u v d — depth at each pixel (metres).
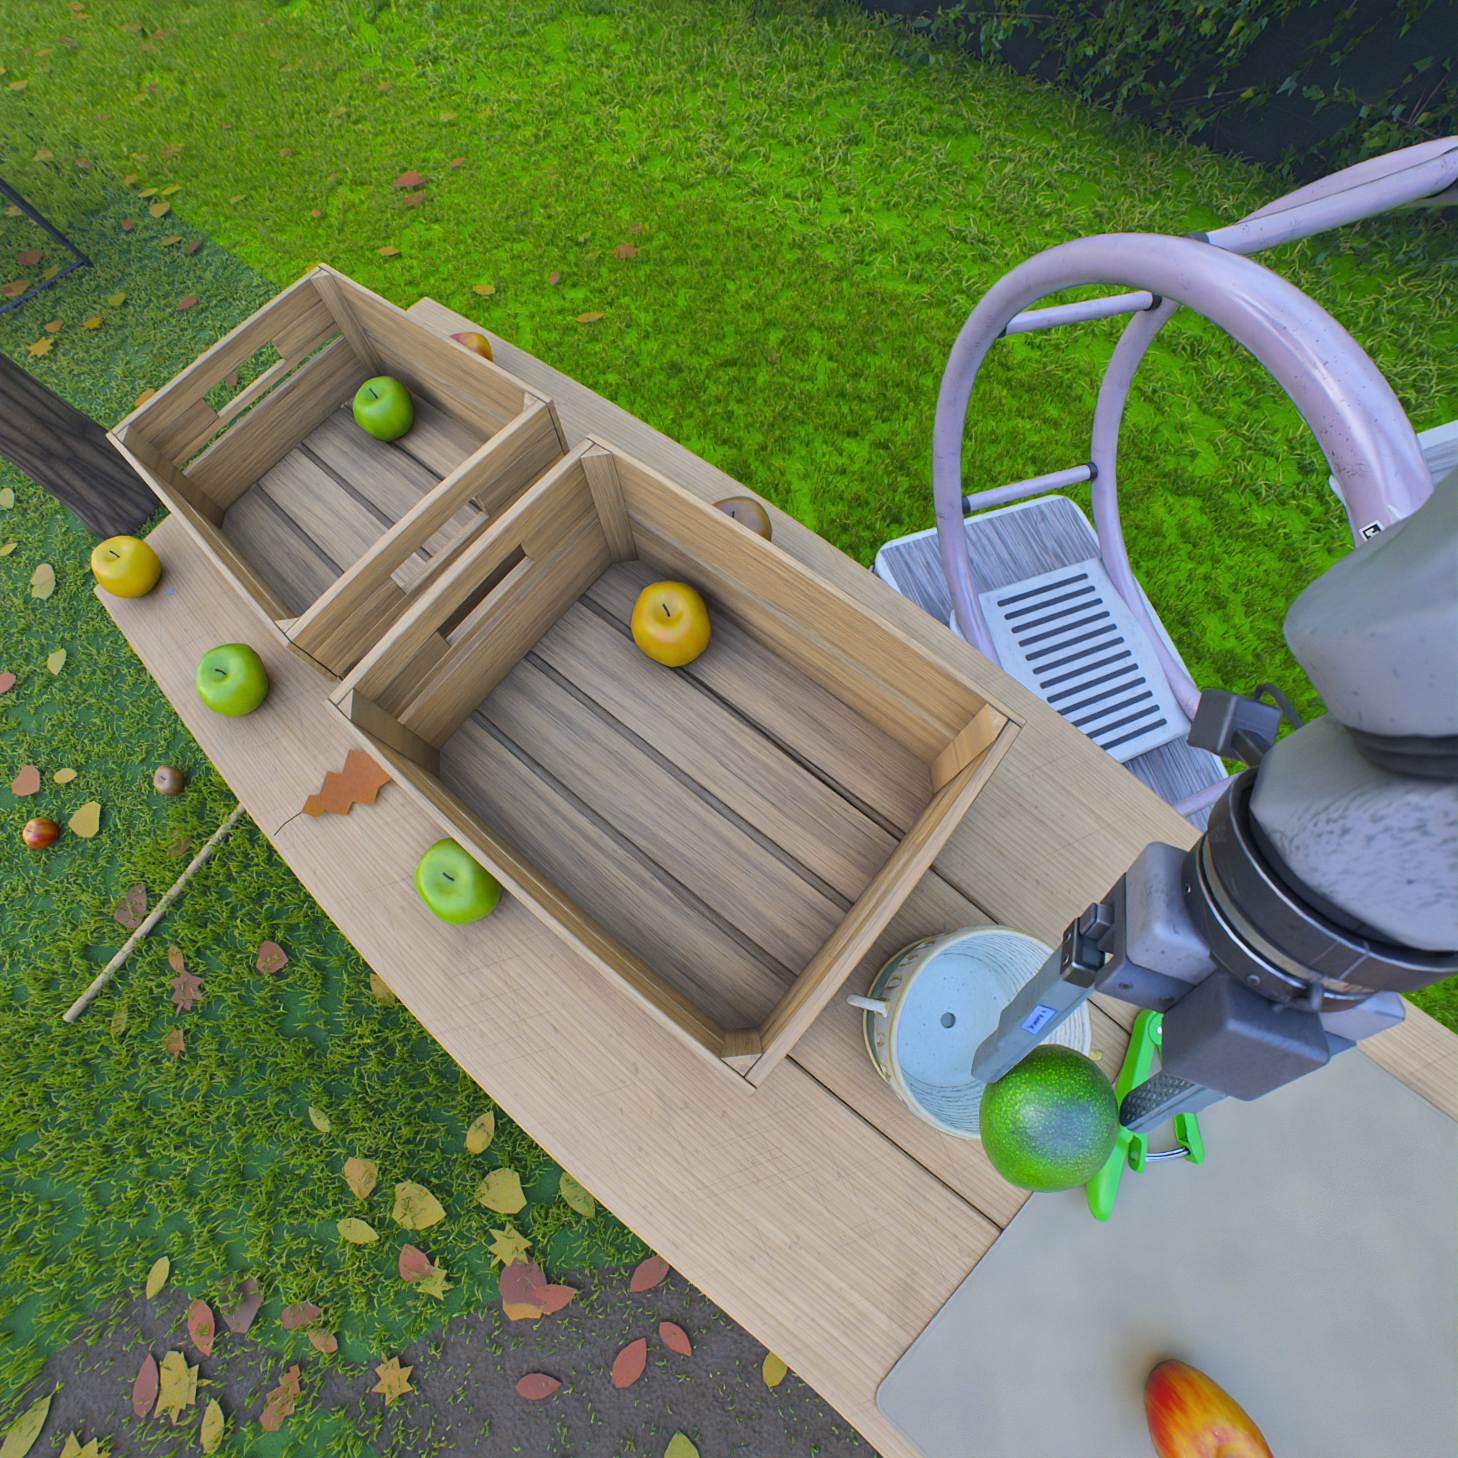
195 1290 1.129
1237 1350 0.446
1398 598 0.108
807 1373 0.462
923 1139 0.515
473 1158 1.196
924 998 0.540
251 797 0.638
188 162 2.265
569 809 0.610
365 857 0.614
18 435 1.388
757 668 0.641
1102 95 2.077
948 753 0.544
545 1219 1.155
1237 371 1.649
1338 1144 0.483
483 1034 0.561
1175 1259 0.466
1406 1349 0.442
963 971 0.544
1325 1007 0.152
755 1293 0.484
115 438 0.585
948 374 0.901
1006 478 1.584
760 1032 0.495
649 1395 1.045
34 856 1.422
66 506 1.615
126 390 1.913
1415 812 0.115
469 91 2.313
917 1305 0.473
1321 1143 0.484
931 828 0.443
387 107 2.319
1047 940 0.558
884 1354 0.463
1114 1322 0.456
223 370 0.633
